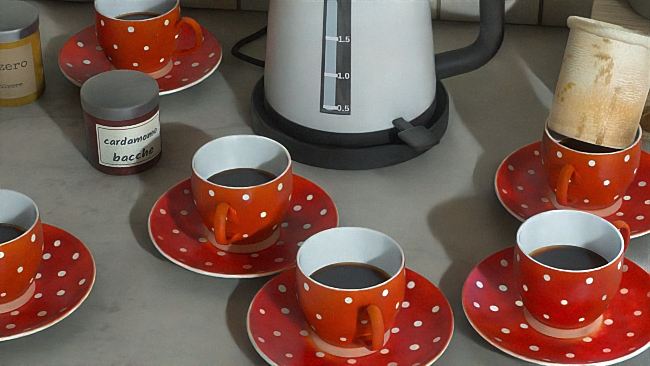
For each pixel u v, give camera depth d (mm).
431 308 1268
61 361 1241
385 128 1449
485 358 1242
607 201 1366
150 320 1281
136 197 1421
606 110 1322
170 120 1525
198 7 1703
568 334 1248
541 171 1433
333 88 1424
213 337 1264
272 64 1462
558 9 1657
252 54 1627
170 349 1252
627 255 1349
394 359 1225
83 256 1317
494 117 1528
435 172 1452
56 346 1256
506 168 1422
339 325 1202
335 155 1444
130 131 1424
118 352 1249
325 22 1399
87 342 1259
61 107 1545
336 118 1438
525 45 1640
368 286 1240
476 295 1280
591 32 1316
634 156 1349
